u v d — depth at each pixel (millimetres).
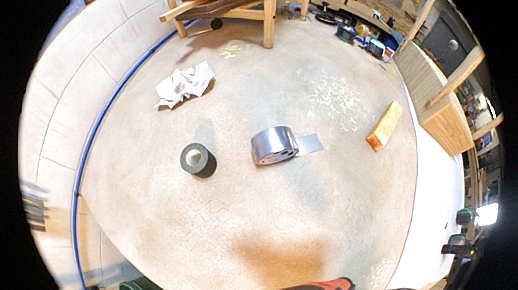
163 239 200
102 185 224
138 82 342
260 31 414
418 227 186
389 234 197
